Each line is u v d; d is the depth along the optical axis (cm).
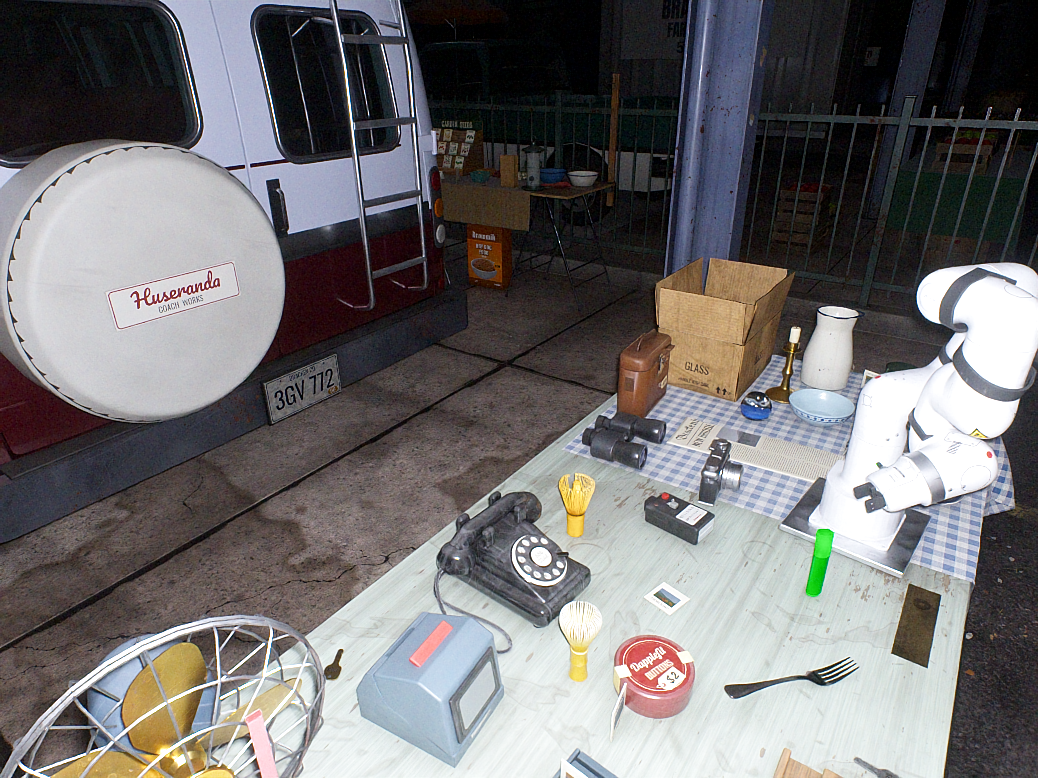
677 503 117.4
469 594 104.0
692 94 252.4
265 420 225.1
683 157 263.9
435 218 285.0
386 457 283.8
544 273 529.8
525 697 87.0
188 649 53.4
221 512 249.8
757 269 178.2
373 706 82.0
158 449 196.6
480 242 484.3
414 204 271.3
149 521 245.2
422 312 279.9
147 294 164.5
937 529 117.3
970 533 116.3
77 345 154.7
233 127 200.2
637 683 84.1
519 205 433.6
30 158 160.8
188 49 185.8
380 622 98.9
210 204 172.1
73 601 208.8
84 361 156.8
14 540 236.0
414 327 275.4
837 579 106.3
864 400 106.9
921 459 95.0
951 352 105.7
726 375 160.7
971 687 177.4
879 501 96.4
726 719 83.8
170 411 177.7
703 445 143.6
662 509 117.3
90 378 158.9
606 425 145.6
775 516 121.1
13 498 168.9
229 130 199.4
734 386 160.5
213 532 239.2
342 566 222.4
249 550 230.1
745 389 166.4
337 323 252.4
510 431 303.0
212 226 174.0
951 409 91.8
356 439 297.6
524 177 470.4
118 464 188.2
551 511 123.0
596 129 629.1
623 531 117.6
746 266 179.5
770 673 90.1
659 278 479.5
